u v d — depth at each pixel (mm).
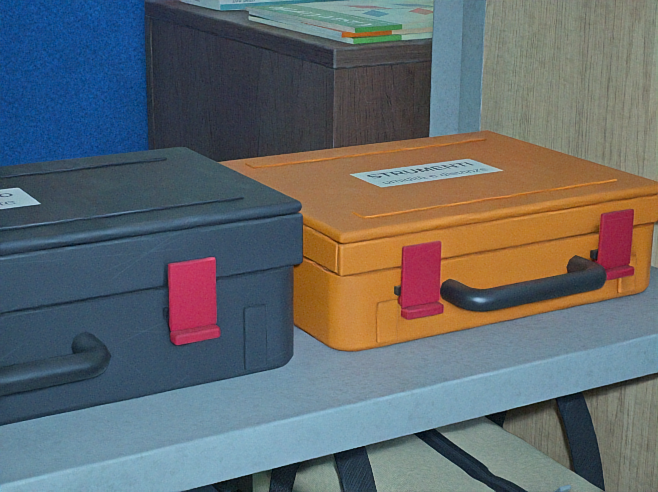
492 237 878
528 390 840
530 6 1172
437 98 1228
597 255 925
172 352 775
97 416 750
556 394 854
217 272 776
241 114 1408
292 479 1083
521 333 887
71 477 687
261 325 798
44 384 698
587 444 1052
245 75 1387
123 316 752
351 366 827
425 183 942
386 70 1247
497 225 877
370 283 836
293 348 828
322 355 845
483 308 845
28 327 724
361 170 979
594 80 1112
